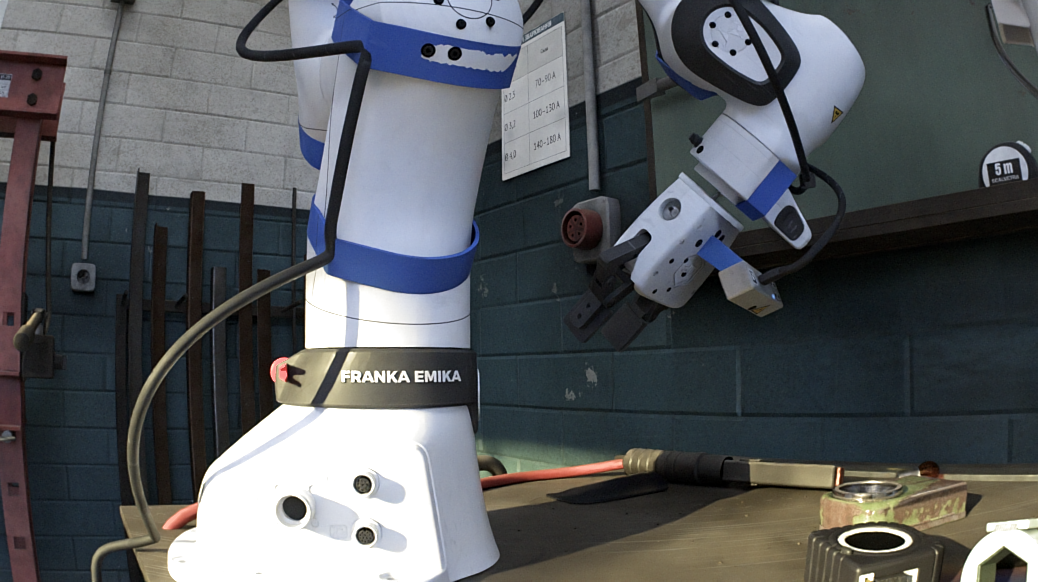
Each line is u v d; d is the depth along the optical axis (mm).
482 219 1481
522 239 1365
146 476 1583
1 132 1264
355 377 400
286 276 381
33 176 1308
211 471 389
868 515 407
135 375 1619
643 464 739
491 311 1437
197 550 380
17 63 1189
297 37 483
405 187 413
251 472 378
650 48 1068
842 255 790
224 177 1887
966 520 416
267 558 371
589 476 793
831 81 535
